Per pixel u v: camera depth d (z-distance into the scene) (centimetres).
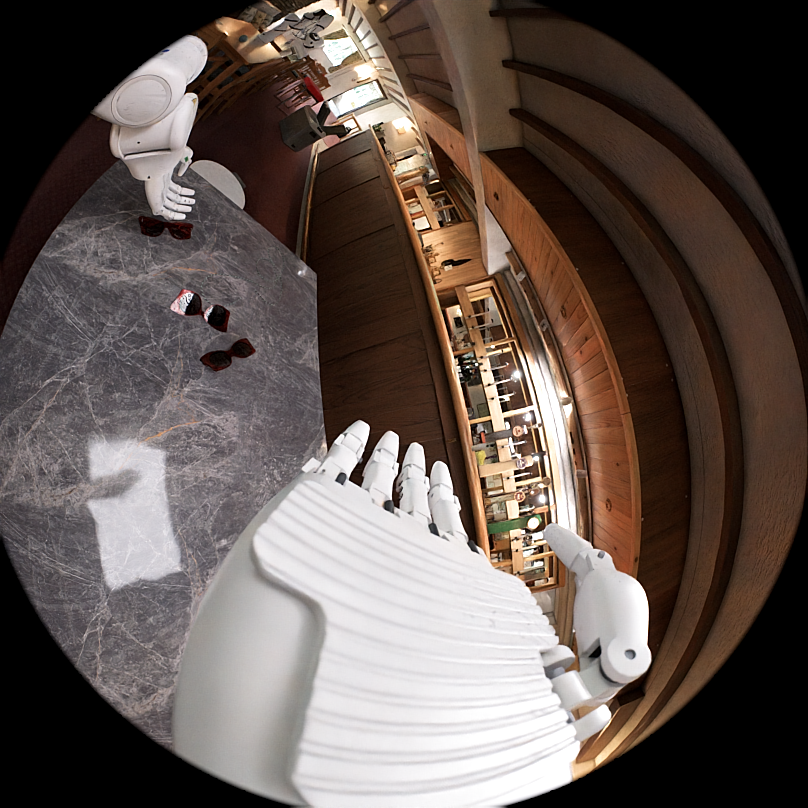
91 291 14.6
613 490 92.6
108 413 18.7
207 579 26.2
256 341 54.2
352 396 158.0
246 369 49.8
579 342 112.4
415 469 13.4
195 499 30.7
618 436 86.4
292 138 176.5
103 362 18.3
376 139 200.7
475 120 94.3
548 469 248.4
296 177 207.1
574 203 95.3
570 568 7.0
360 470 148.5
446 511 10.8
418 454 15.1
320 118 176.0
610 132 34.7
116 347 20.6
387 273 164.1
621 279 83.4
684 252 38.9
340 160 226.4
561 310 120.1
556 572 217.8
